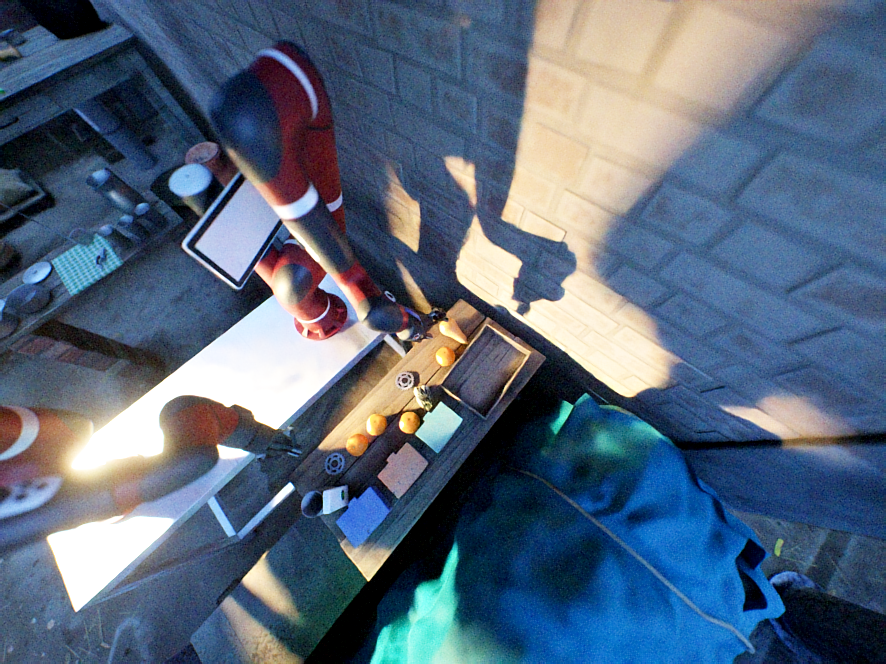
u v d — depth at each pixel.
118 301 2.175
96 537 0.879
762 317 0.501
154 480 0.462
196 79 1.597
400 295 1.942
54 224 2.542
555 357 1.109
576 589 0.536
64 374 1.966
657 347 0.715
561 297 0.826
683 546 0.590
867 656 0.992
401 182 0.960
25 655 1.395
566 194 0.584
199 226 0.581
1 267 2.336
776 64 0.311
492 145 0.621
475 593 0.629
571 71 0.434
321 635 1.067
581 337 0.905
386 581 1.417
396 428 0.985
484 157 0.658
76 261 1.368
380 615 1.031
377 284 2.081
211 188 0.631
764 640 1.253
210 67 1.351
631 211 0.525
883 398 0.465
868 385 0.466
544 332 1.028
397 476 0.868
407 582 1.110
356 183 1.191
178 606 1.431
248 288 2.008
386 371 1.828
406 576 1.149
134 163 2.696
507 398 1.000
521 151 0.587
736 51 0.321
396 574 1.425
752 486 0.829
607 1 0.359
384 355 1.872
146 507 0.903
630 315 0.702
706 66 0.343
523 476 0.894
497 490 0.923
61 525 0.405
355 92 0.794
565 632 0.510
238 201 0.647
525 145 0.571
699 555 0.611
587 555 0.581
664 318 0.643
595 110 0.449
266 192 0.501
